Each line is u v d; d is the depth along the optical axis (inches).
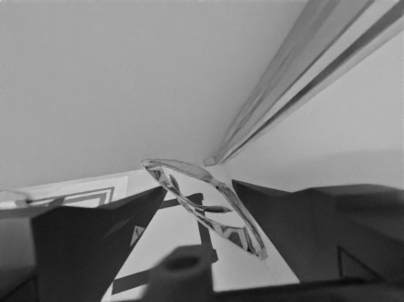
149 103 4.04
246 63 3.26
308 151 4.18
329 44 2.07
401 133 2.31
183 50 2.67
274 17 2.39
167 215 11.55
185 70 3.13
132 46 2.42
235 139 6.92
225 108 5.15
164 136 6.71
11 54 2.20
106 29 2.11
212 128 6.85
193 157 13.11
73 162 8.00
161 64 2.87
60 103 3.40
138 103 3.95
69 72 2.67
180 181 13.84
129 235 2.11
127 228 2.08
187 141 8.11
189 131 6.68
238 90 4.22
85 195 12.11
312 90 3.25
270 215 2.11
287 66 3.12
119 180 13.36
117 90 3.34
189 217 11.58
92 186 12.73
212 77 3.50
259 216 2.47
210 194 13.15
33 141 4.92
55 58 2.38
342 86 2.96
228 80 3.71
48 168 8.23
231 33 2.52
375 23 2.03
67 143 5.55
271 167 6.34
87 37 2.17
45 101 3.26
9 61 2.30
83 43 2.24
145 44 2.43
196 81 3.53
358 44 2.26
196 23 2.26
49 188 12.28
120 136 5.82
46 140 5.01
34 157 6.29
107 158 8.45
